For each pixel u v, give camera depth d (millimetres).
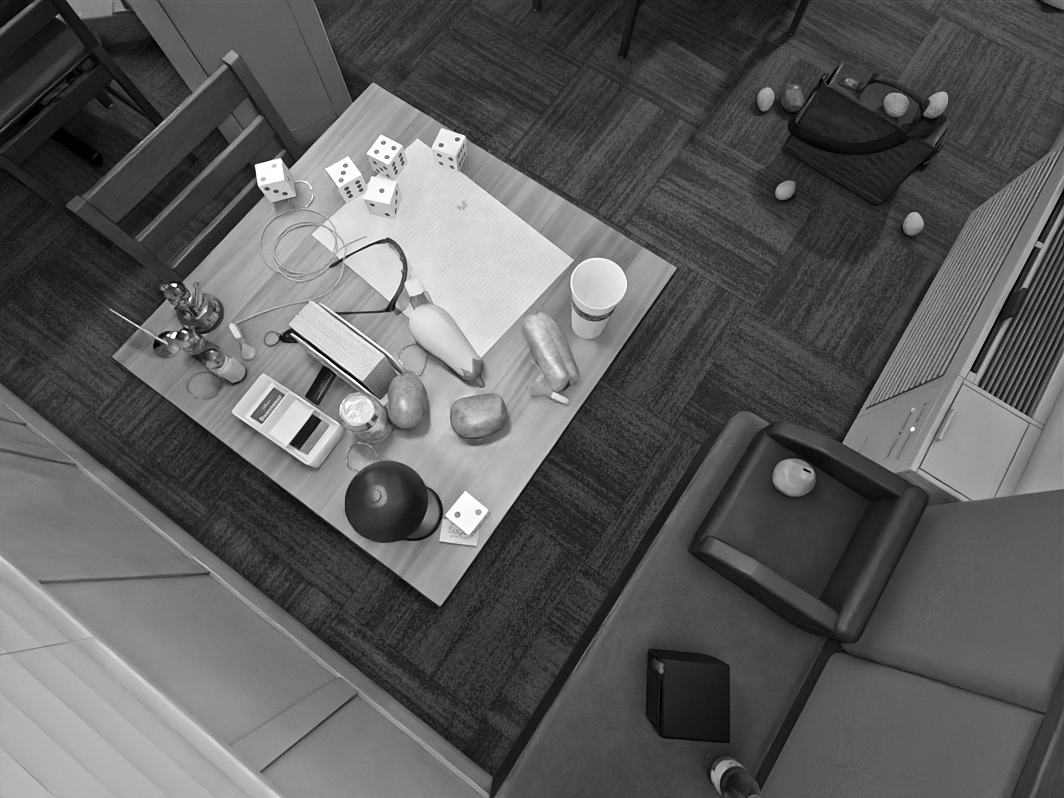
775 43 2208
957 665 867
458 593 1667
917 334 1603
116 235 1092
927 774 797
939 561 1049
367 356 929
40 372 1829
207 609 1355
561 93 2135
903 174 1856
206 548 1685
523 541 1707
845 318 1908
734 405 1825
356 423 910
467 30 2208
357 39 2191
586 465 1769
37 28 1445
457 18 2223
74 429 1781
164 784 719
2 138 2057
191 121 1102
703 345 1878
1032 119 2128
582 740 1150
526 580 1678
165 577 1363
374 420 919
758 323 1900
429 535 971
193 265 1264
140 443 1772
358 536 978
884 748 896
